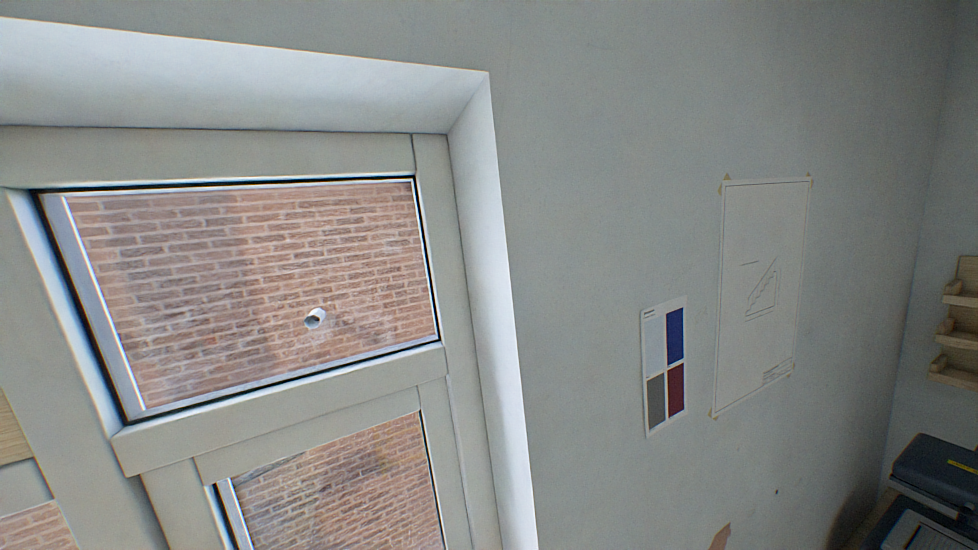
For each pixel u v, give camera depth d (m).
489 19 0.260
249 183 0.352
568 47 0.296
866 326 0.773
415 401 0.463
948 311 0.847
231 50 0.199
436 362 0.457
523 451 0.356
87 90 0.225
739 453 0.563
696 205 0.414
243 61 0.212
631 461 0.426
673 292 0.417
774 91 0.459
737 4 0.396
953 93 0.782
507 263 0.301
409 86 0.275
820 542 0.842
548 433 0.351
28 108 0.239
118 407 0.329
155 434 0.328
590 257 0.344
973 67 0.751
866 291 0.740
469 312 0.470
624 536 0.442
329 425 0.414
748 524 0.622
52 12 0.160
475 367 0.487
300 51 0.208
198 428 0.343
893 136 0.685
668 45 0.353
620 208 0.354
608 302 0.366
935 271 0.855
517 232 0.299
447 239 0.440
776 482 0.655
